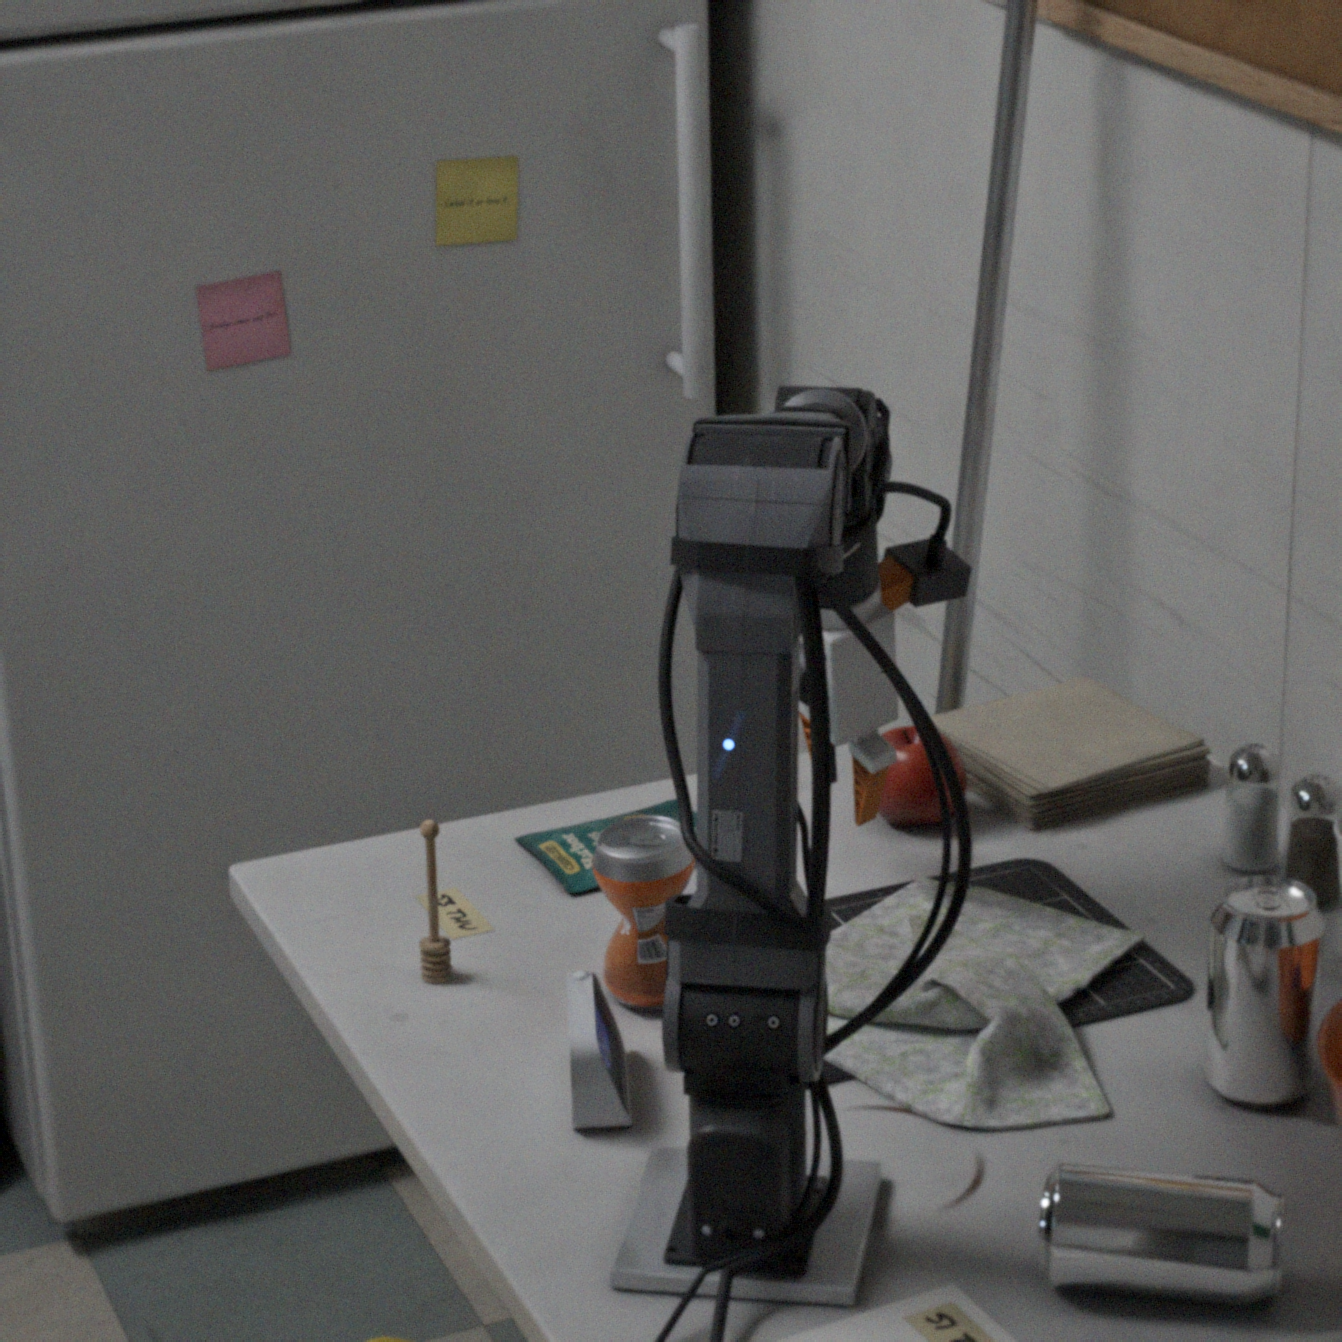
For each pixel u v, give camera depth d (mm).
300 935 2223
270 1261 3216
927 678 2960
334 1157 3298
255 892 2283
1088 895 2244
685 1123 1989
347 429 3031
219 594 3039
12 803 3036
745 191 3152
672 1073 2044
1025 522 2733
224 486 3005
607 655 3217
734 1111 1810
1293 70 2227
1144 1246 1775
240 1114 3238
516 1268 1850
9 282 2863
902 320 2883
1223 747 2495
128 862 3098
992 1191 1912
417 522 3090
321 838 3167
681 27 2961
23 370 2895
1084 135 2533
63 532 2961
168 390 2953
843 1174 1909
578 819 2377
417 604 3120
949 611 2598
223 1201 3317
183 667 3051
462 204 2997
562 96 2998
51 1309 3149
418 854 2331
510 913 2245
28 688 3000
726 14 3123
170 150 2877
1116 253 2518
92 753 3046
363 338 3006
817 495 1760
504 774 3219
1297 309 2299
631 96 3024
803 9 2963
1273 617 2397
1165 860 2295
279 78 2892
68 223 2865
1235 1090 1982
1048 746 2400
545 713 3213
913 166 2813
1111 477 2585
